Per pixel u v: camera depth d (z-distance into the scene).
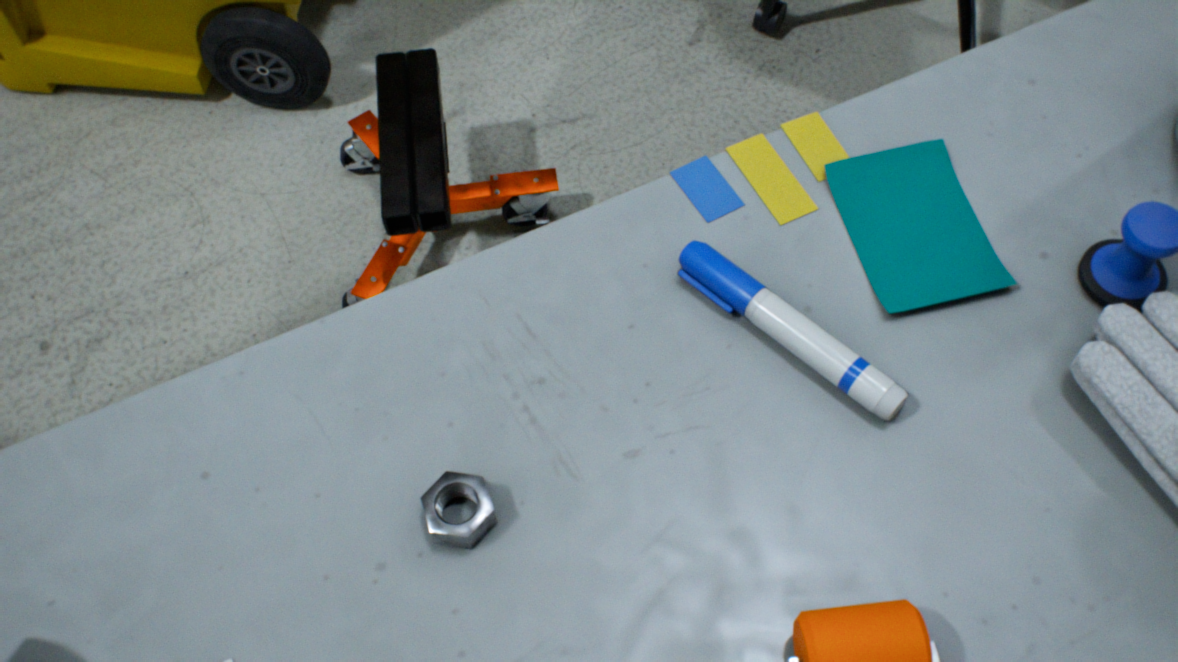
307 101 1.812
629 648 0.486
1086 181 0.608
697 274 0.569
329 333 0.571
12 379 1.596
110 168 1.790
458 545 0.508
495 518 0.511
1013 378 0.548
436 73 1.556
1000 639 0.484
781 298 0.575
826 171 0.610
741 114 1.815
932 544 0.506
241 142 1.811
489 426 0.542
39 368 1.604
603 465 0.530
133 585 0.506
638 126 1.807
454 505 0.521
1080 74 0.648
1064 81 0.646
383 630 0.492
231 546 0.514
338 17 1.951
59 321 1.644
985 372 0.550
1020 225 0.595
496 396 0.550
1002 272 0.575
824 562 0.503
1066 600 0.491
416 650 0.487
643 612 0.493
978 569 0.500
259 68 1.750
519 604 0.497
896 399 0.525
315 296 1.656
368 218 1.727
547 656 0.485
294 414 0.548
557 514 0.518
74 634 0.495
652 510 0.518
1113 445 0.529
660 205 0.607
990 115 0.634
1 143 1.823
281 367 0.562
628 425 0.540
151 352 1.613
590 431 0.539
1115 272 0.560
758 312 0.553
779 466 0.527
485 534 0.513
